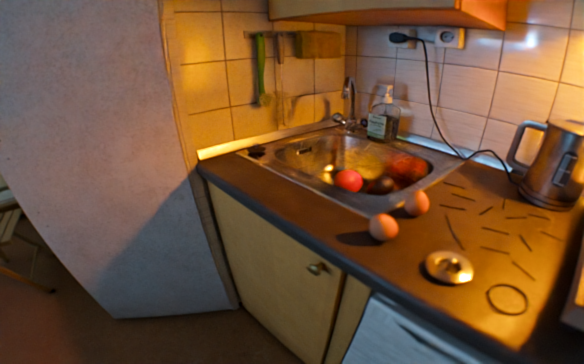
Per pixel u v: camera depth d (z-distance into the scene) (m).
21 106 0.537
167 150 0.703
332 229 0.478
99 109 0.601
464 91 0.686
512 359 0.231
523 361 0.221
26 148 0.597
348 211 0.527
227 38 0.661
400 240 0.443
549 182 0.472
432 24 0.611
